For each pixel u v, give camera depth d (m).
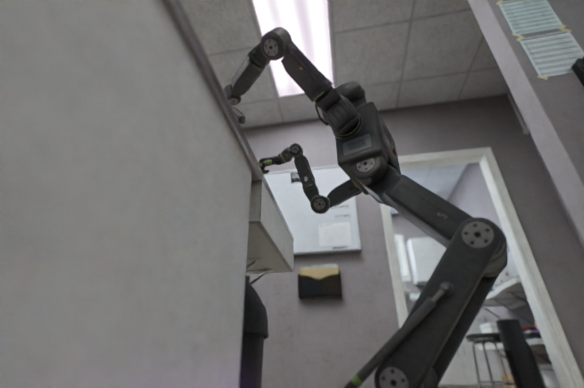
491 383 2.367
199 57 0.596
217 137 0.681
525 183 2.656
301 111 3.318
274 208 1.161
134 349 0.360
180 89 0.529
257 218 0.944
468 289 0.745
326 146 3.226
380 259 2.587
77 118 0.309
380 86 3.016
